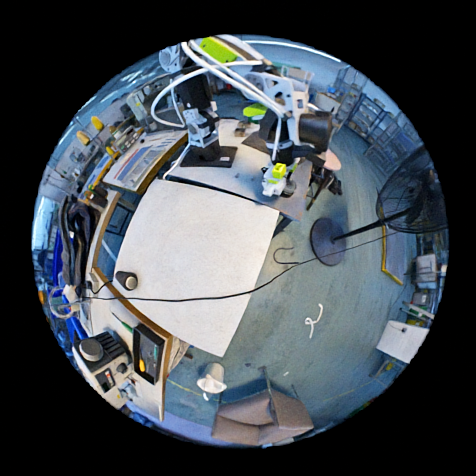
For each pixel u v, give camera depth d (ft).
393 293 2.746
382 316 2.557
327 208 3.726
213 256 0.971
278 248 3.423
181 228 1.025
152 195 1.119
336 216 3.661
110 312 0.784
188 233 1.014
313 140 0.397
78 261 0.742
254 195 1.082
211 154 1.056
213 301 0.895
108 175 1.296
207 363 2.643
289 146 0.574
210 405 1.894
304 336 2.824
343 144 4.973
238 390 2.279
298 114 0.323
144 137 1.488
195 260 0.965
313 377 2.254
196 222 1.034
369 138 5.244
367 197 3.931
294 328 2.915
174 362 0.950
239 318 0.863
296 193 1.088
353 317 2.808
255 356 2.724
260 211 1.047
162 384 0.584
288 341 2.816
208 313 0.872
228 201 1.071
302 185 1.112
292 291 3.179
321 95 2.761
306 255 3.389
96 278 0.861
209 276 0.938
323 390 1.844
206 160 1.145
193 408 1.697
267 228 1.014
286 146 0.571
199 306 0.885
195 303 0.890
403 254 2.978
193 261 0.963
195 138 0.841
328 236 3.310
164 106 1.062
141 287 0.908
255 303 3.134
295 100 0.250
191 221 1.037
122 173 1.235
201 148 0.962
